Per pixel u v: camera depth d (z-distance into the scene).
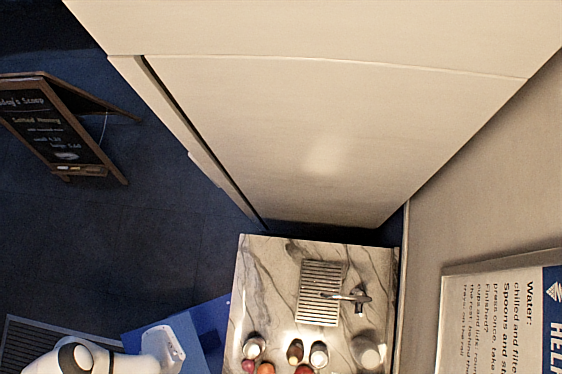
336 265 1.263
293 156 0.857
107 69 2.692
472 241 0.630
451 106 0.541
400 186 0.983
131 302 2.215
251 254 1.321
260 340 1.180
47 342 2.190
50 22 2.908
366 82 0.514
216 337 2.047
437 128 0.621
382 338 1.204
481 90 0.485
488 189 0.583
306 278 1.258
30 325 2.231
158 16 0.418
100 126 2.563
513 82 0.452
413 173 0.867
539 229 0.421
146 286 2.233
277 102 0.608
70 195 2.447
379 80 0.504
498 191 0.545
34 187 2.496
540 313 0.390
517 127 0.496
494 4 0.332
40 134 1.947
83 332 2.193
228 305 2.146
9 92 1.618
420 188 1.029
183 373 1.397
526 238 0.450
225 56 0.494
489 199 0.576
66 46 2.808
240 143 0.814
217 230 2.281
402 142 0.701
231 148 0.852
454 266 0.676
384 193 1.070
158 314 2.181
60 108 1.697
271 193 1.235
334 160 0.850
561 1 0.311
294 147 0.800
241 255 1.324
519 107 0.492
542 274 0.397
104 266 2.292
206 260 2.240
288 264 1.300
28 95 1.631
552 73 0.410
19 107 1.725
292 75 0.521
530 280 0.421
